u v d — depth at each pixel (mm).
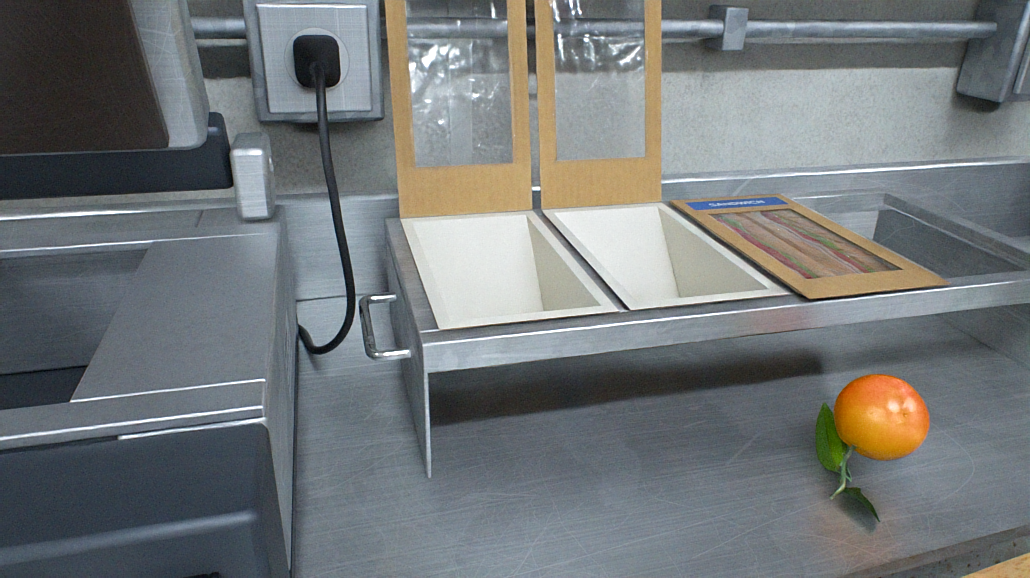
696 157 789
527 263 611
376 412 527
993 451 504
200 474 277
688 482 466
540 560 403
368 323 527
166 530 252
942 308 521
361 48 580
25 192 486
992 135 884
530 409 535
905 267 537
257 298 403
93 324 508
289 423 427
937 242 686
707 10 724
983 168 845
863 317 504
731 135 789
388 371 578
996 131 883
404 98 592
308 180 689
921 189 833
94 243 470
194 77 453
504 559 403
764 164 815
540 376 578
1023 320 607
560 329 443
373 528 421
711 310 472
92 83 424
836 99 805
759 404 549
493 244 611
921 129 852
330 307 678
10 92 416
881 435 444
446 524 426
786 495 457
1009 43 764
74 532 249
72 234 500
